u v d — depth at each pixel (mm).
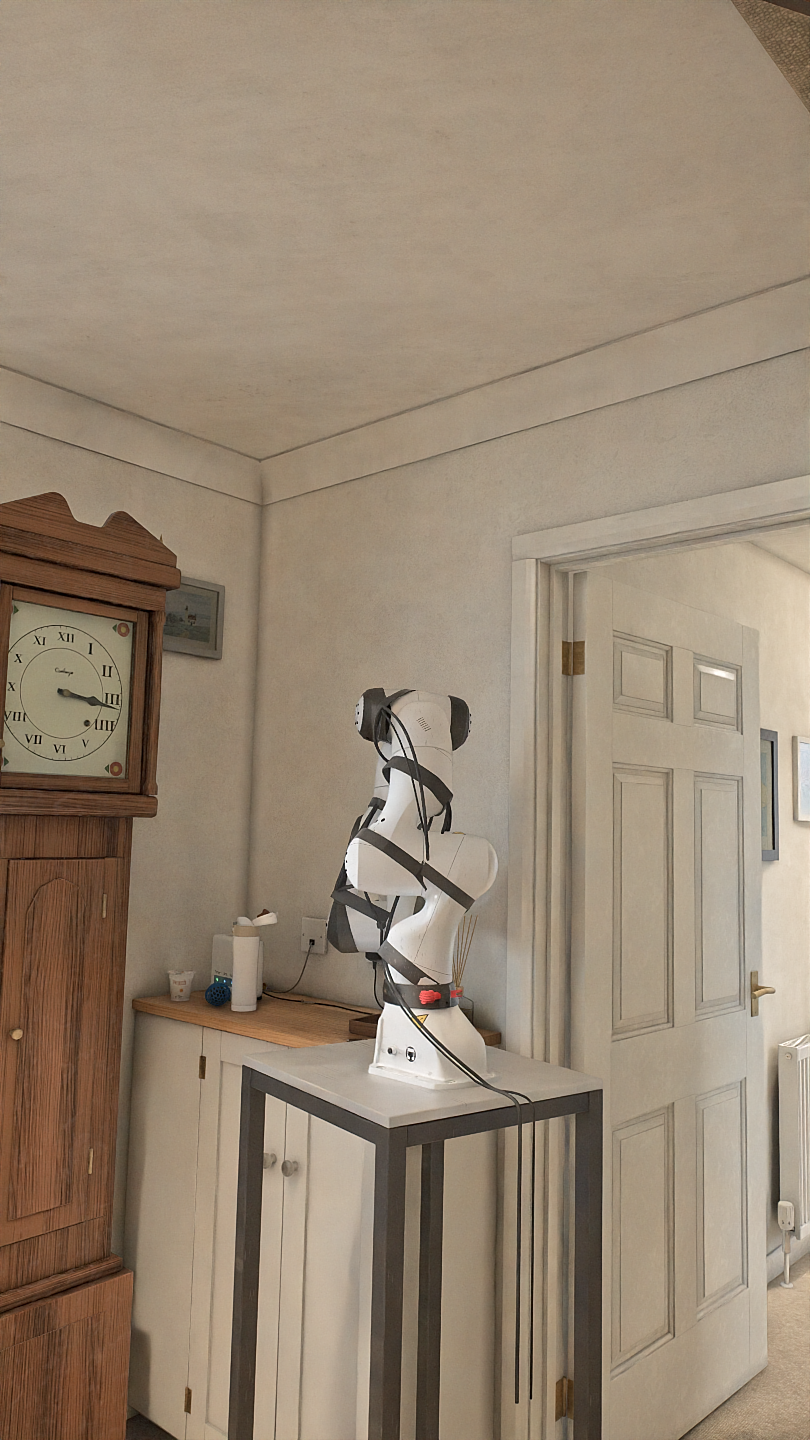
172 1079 2386
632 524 2085
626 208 1630
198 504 2745
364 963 2488
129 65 1347
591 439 2191
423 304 1945
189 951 2650
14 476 2356
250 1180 1712
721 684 2756
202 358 2194
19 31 1293
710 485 1997
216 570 2779
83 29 1287
